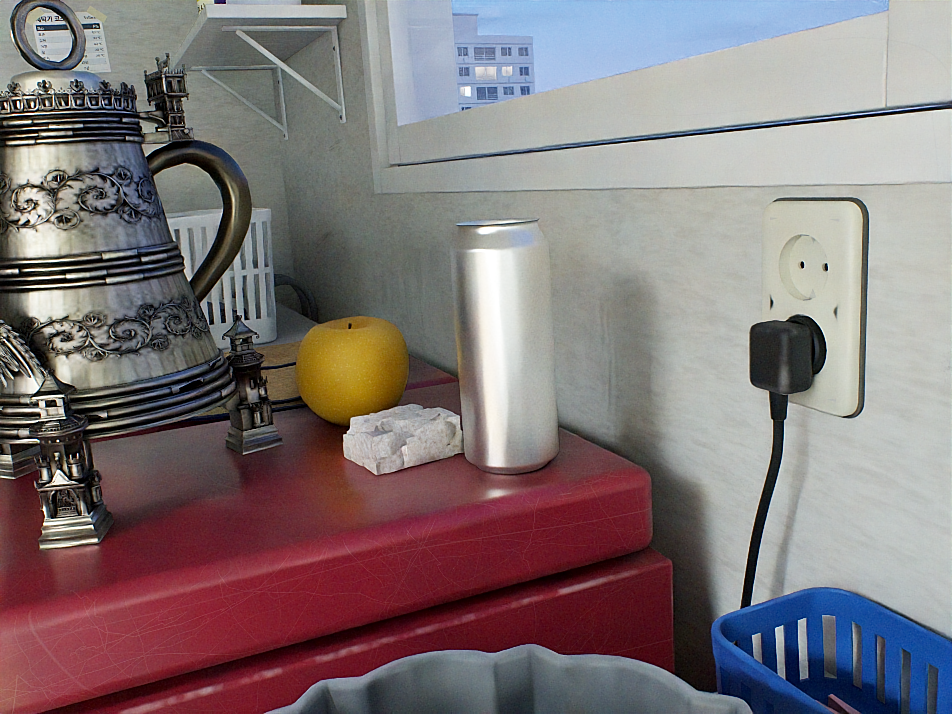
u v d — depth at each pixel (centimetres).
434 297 111.5
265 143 182.4
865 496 50.6
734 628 49.0
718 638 46.7
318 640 53.2
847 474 51.7
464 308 57.1
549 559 56.5
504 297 55.8
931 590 47.3
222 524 53.9
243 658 51.8
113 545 51.9
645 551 62.2
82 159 55.1
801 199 51.5
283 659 51.4
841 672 51.5
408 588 52.8
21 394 54.5
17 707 45.0
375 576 51.8
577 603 58.0
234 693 49.5
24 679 44.9
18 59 162.4
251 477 62.3
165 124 62.1
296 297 190.4
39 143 54.2
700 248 61.1
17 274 54.5
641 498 58.7
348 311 151.9
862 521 51.1
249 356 67.7
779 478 57.1
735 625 49.0
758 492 59.3
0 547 52.8
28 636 44.6
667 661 62.0
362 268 139.9
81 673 45.9
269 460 65.9
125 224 56.6
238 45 144.9
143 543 51.9
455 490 56.9
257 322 124.9
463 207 98.7
